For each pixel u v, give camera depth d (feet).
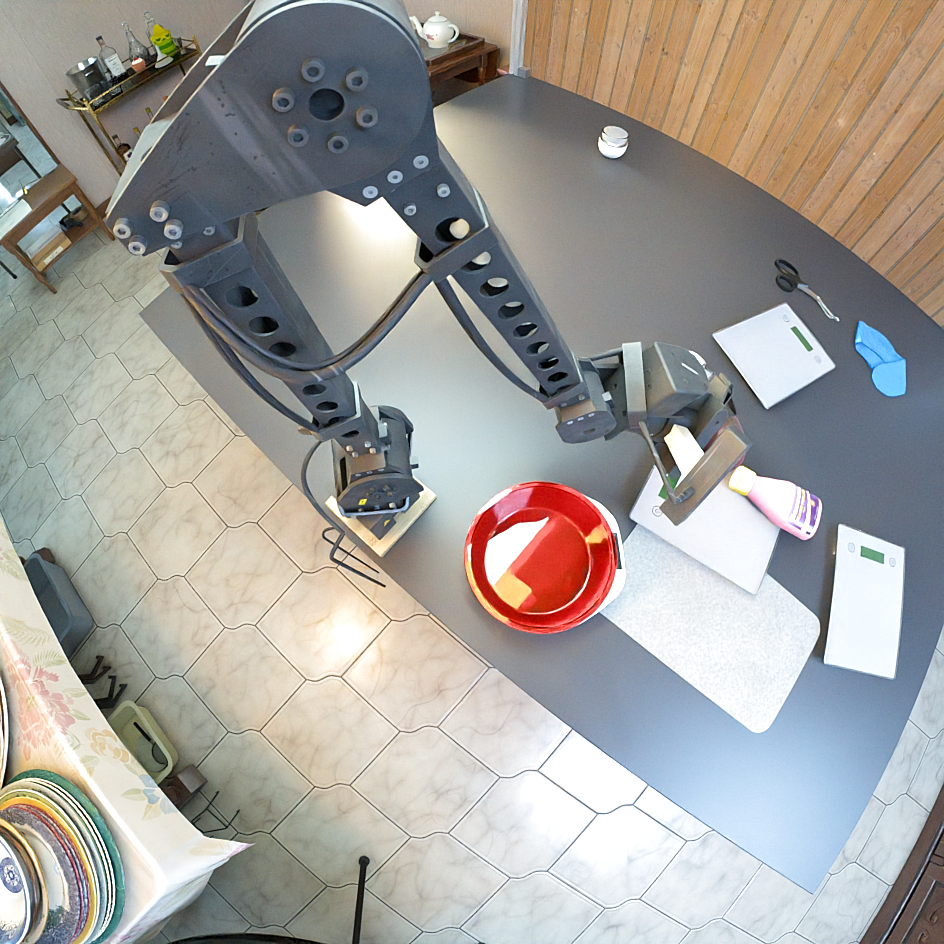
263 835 3.805
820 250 2.837
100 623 4.505
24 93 4.351
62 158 5.613
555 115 3.293
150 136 0.482
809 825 1.567
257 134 0.396
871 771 1.636
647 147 3.165
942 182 1.967
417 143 0.478
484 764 4.181
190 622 4.584
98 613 4.546
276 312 0.776
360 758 4.171
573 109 3.347
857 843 3.645
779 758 1.699
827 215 2.814
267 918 3.445
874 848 3.594
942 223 2.150
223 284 0.675
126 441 5.342
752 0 1.945
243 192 0.460
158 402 5.547
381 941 3.429
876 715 1.737
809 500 1.922
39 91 4.522
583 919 3.547
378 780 4.095
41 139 5.056
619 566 1.879
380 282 2.567
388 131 0.437
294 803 3.960
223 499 5.095
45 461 5.224
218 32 6.183
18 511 4.948
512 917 3.569
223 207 0.470
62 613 4.497
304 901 3.557
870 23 1.595
